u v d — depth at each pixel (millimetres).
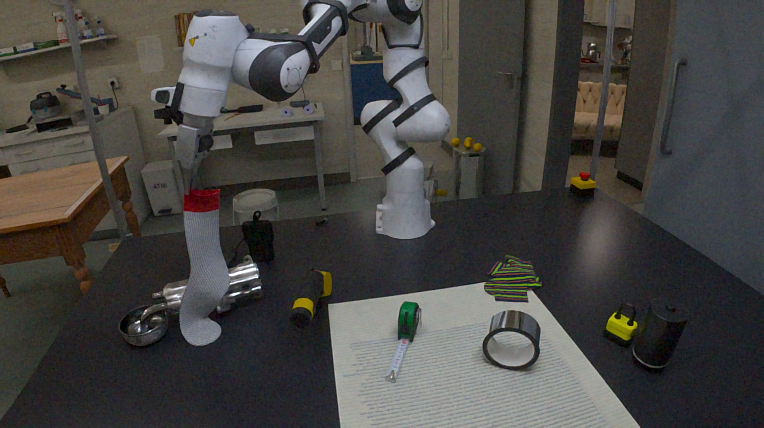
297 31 3032
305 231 1238
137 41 2790
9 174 2923
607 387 641
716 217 1233
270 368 728
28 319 1867
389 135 1073
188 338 788
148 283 987
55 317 1903
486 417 613
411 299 914
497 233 1184
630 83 3209
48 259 2493
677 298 844
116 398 636
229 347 778
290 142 3406
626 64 5433
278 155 3433
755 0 951
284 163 3474
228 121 2784
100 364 711
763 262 1045
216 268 820
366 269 1035
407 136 1057
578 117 4221
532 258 1050
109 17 2656
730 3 1031
